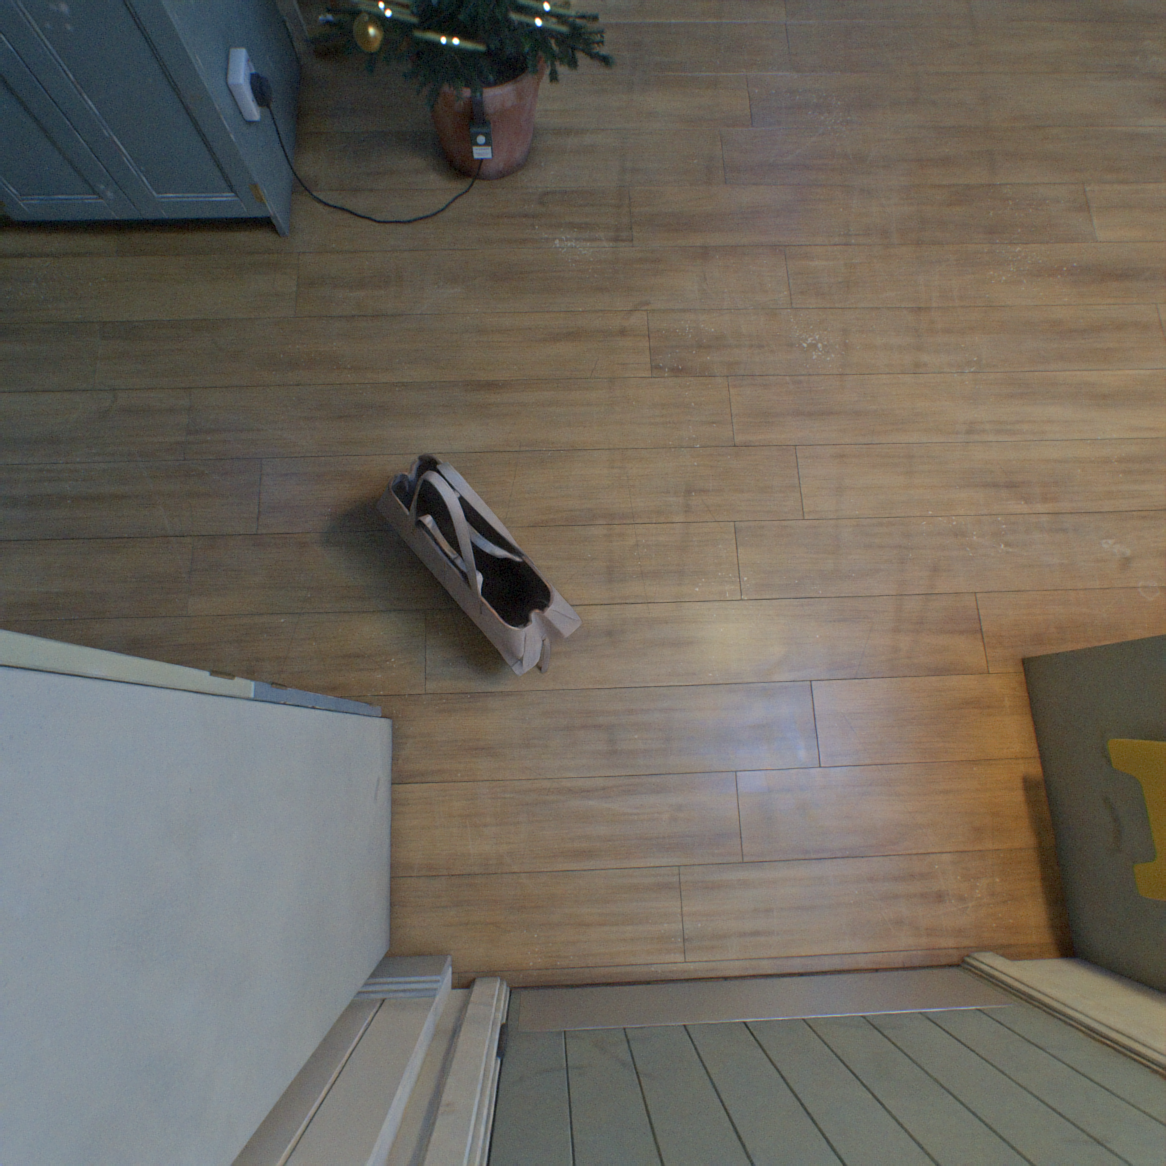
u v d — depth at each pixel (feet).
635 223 5.408
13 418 4.909
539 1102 2.821
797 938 4.251
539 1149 2.495
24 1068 1.254
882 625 4.719
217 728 2.062
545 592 4.548
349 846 3.410
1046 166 5.634
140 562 4.692
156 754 1.727
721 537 4.834
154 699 1.727
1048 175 5.614
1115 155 5.677
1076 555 4.869
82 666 1.470
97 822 1.487
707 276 5.314
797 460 4.982
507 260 5.302
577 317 5.203
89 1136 1.423
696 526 4.848
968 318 5.288
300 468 4.875
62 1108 1.347
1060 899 4.339
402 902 4.244
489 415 5.002
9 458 4.839
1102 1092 2.732
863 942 4.255
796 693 4.599
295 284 5.211
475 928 4.221
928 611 4.749
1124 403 5.155
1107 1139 2.421
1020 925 4.299
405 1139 2.575
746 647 4.662
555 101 5.661
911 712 4.588
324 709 3.179
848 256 5.388
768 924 4.266
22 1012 1.255
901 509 4.916
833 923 4.276
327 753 3.117
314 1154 2.258
